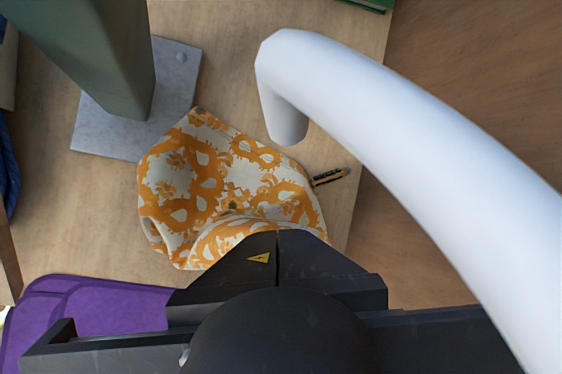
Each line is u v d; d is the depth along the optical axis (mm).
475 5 251
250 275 149
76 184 287
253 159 325
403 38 331
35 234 281
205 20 307
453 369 112
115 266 299
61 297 287
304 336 82
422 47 301
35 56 273
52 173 282
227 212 275
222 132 313
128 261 302
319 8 336
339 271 147
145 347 107
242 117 322
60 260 287
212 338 90
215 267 159
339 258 159
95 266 295
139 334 123
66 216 287
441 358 111
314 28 336
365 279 124
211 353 83
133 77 158
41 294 283
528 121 197
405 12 335
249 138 323
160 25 297
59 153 282
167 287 311
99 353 107
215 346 85
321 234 332
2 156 259
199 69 300
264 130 328
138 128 288
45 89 277
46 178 281
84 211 290
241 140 321
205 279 149
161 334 123
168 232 285
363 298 118
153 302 306
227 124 318
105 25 94
